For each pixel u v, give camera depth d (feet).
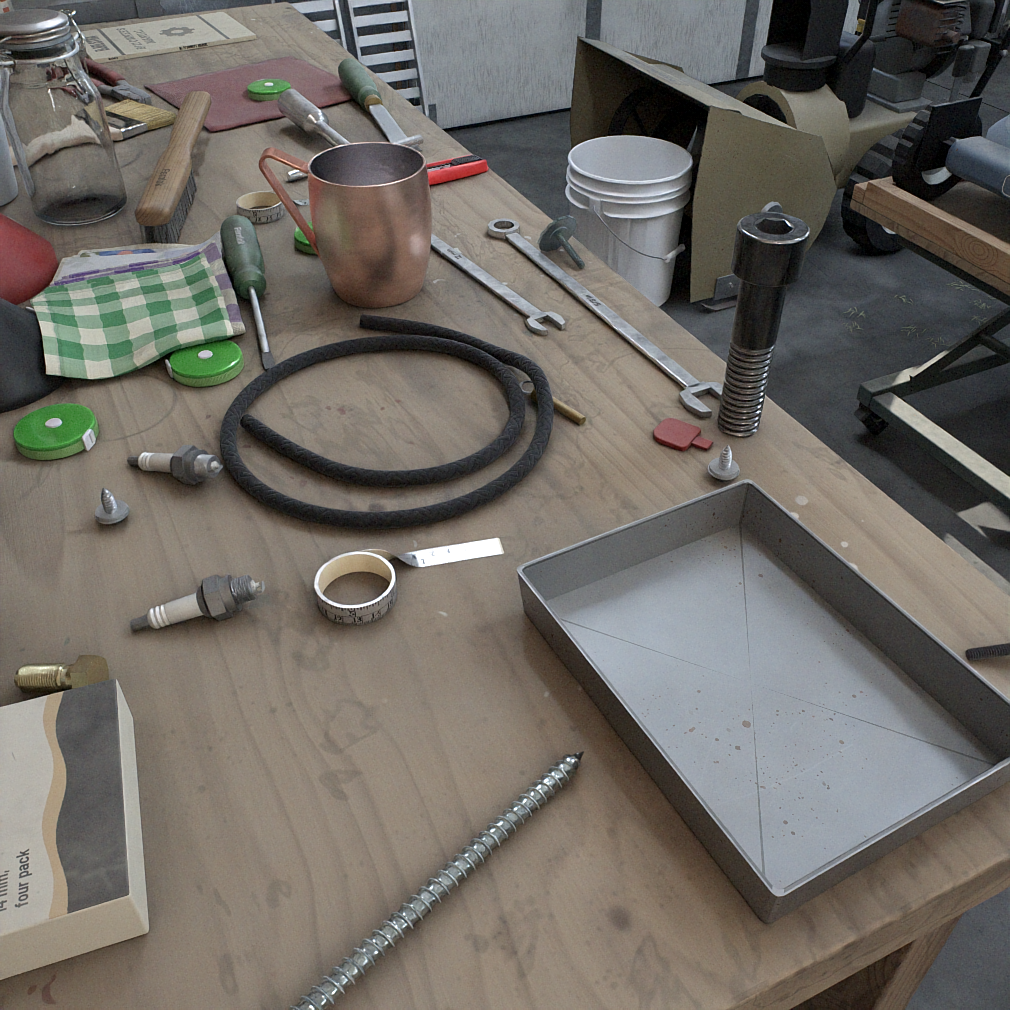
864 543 1.801
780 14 8.391
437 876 1.270
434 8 10.630
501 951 1.227
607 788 1.406
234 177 3.132
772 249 1.753
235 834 1.353
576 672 1.536
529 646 1.613
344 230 2.307
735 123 7.323
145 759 1.447
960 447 6.130
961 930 4.193
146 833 1.355
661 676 1.553
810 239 8.373
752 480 1.943
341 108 3.629
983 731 1.447
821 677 1.550
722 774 1.414
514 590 1.712
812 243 8.430
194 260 2.533
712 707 1.506
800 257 1.781
